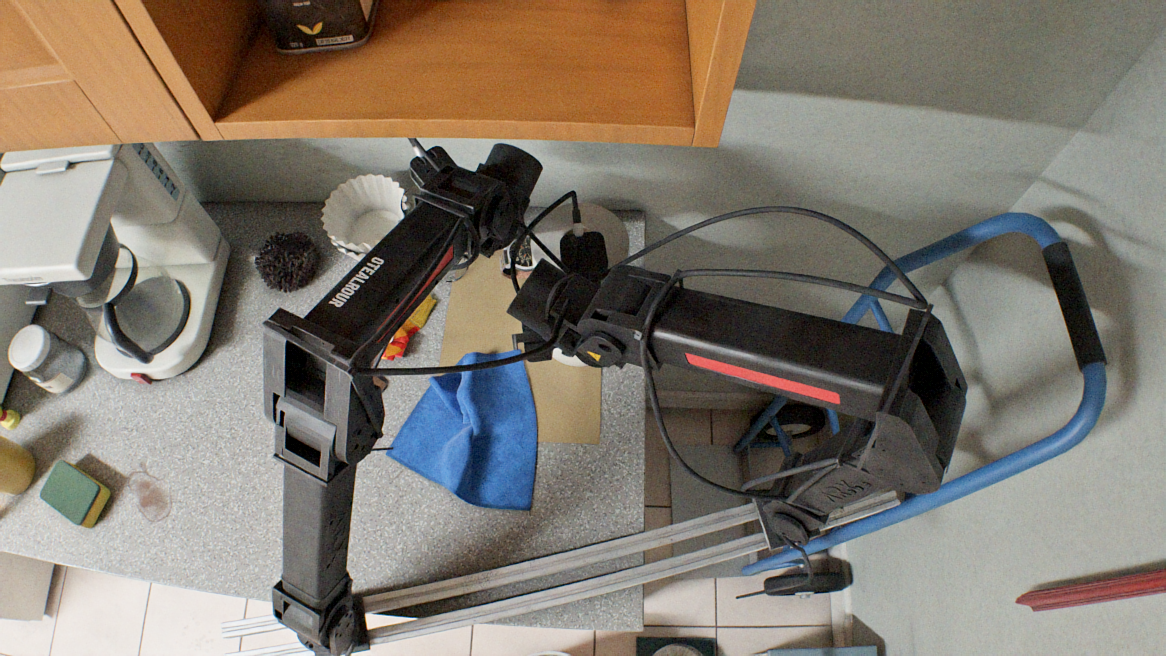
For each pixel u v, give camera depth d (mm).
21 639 1483
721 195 987
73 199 658
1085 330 616
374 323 501
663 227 1072
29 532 780
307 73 436
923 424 403
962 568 1042
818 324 453
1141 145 668
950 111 789
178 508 808
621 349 534
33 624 1505
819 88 777
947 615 1070
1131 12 604
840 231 1054
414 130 424
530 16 462
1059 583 784
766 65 751
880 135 843
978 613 974
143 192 755
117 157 693
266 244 959
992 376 1004
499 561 793
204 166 952
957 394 448
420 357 913
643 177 957
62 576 1573
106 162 682
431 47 446
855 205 988
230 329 928
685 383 1706
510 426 866
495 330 932
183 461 837
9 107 388
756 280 1213
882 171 910
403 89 428
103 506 800
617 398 890
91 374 891
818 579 1443
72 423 855
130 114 404
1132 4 595
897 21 673
